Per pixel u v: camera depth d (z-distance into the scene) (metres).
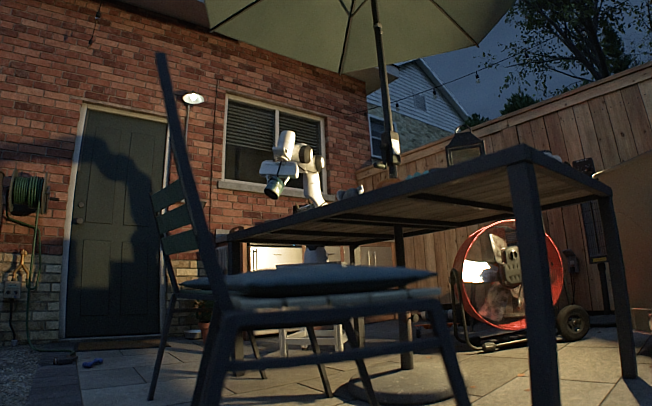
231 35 2.441
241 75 4.181
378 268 0.675
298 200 4.317
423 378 1.362
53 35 2.897
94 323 2.752
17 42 2.684
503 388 1.296
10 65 2.624
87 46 3.092
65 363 1.810
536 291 0.721
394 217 1.558
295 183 5.807
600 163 2.688
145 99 3.391
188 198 0.545
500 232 2.251
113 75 3.218
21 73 2.674
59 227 2.682
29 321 2.382
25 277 2.431
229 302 0.528
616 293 1.237
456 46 2.726
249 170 5.341
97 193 3.006
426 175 0.986
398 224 1.626
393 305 0.580
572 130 2.892
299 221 1.424
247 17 2.354
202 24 3.940
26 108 2.664
